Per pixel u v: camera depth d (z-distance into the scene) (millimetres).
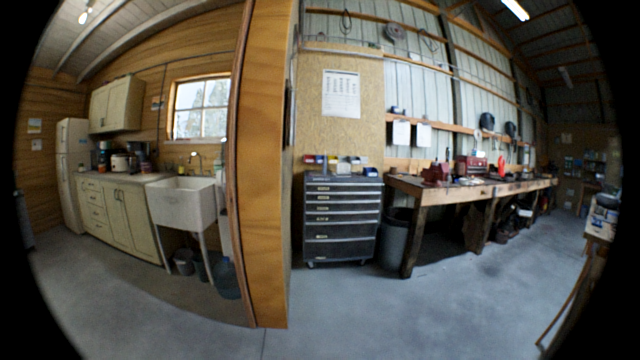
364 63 1902
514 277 906
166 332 579
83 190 934
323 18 1929
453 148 2233
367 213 1582
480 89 2024
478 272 1223
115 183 1024
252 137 775
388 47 2040
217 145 1665
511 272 996
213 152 1671
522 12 648
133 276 920
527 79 2370
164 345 472
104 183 1004
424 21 2036
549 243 1048
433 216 2332
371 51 1893
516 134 2416
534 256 1015
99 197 1003
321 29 1949
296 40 1063
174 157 1628
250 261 829
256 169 790
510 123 2109
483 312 722
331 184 1507
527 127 2460
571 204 1486
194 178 1546
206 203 1236
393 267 1541
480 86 2119
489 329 539
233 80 717
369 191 1563
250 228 813
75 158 958
